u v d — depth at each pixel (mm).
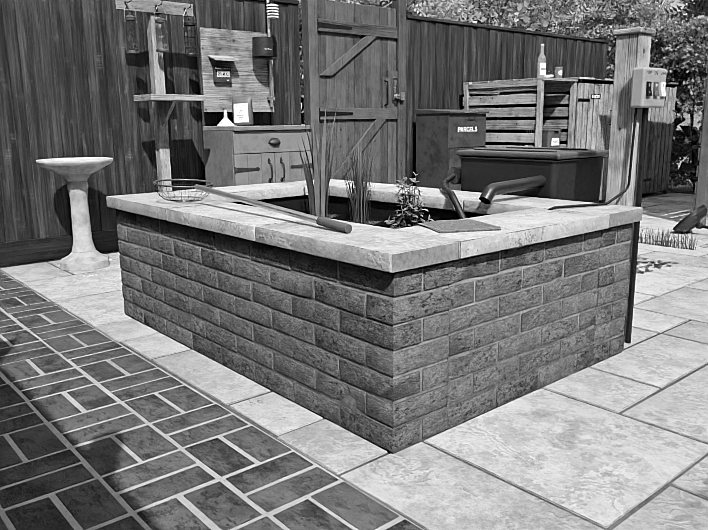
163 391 2224
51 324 2991
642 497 1571
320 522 1487
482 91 6442
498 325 1999
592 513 1509
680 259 4196
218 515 1517
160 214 2592
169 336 2767
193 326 2583
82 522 1498
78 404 2133
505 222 2105
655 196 7558
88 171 4000
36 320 3046
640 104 2393
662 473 1675
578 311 2286
